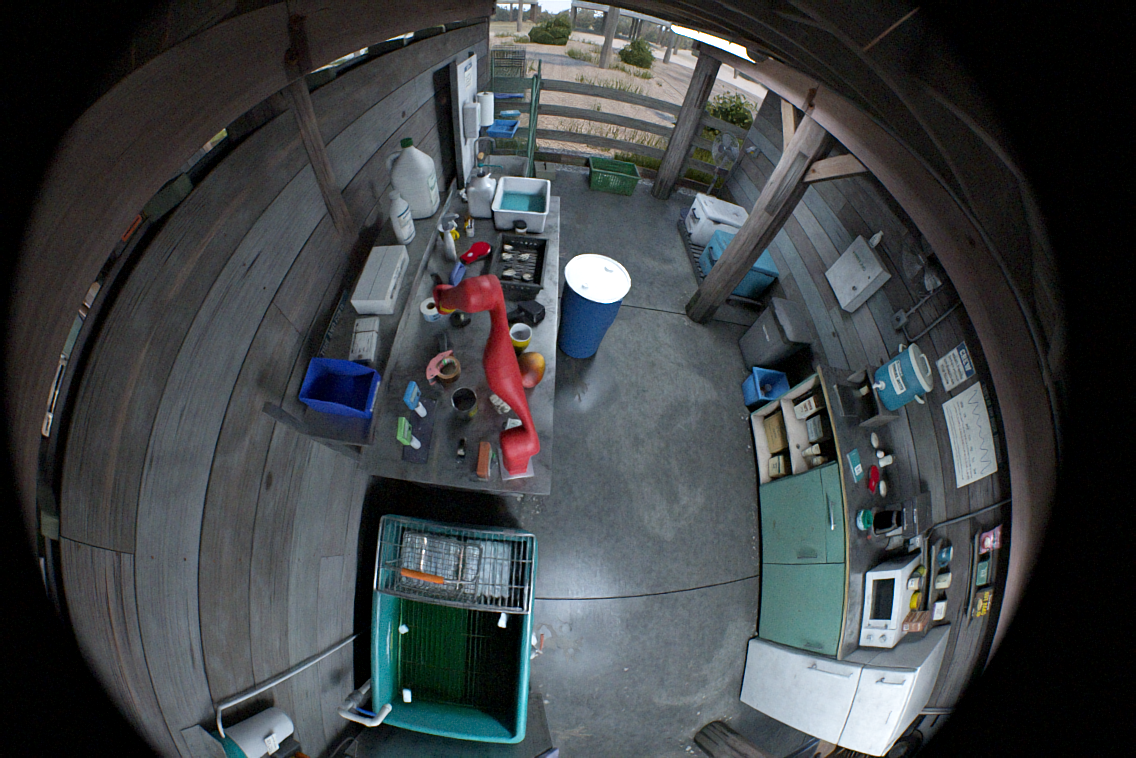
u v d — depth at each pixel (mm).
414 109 1143
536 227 1673
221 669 260
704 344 2535
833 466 1272
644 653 1483
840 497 1169
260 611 482
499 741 694
